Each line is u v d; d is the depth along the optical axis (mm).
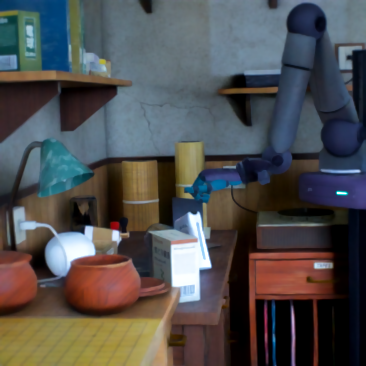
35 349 1055
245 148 3011
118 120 3047
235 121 3004
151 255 1731
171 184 3051
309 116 2974
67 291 1332
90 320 1189
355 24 2922
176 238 1645
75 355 1025
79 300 1314
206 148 3025
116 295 1311
